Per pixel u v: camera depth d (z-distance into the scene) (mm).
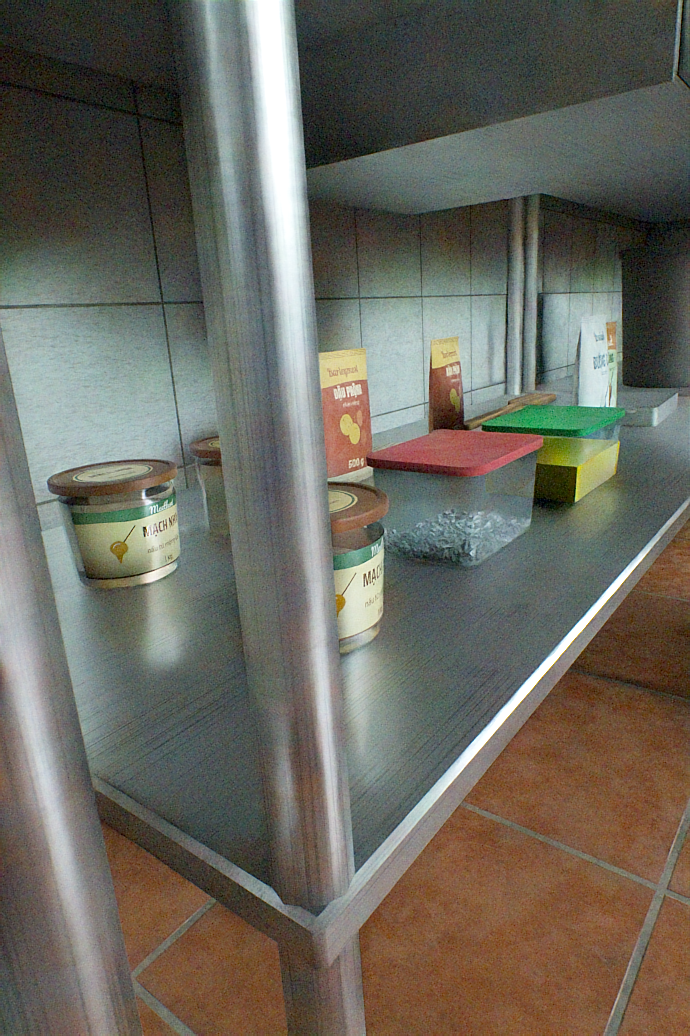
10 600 149
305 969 285
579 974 473
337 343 1325
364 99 785
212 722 406
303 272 212
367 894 292
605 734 734
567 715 772
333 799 265
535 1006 453
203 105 192
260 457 219
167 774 361
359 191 1028
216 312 211
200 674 463
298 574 233
